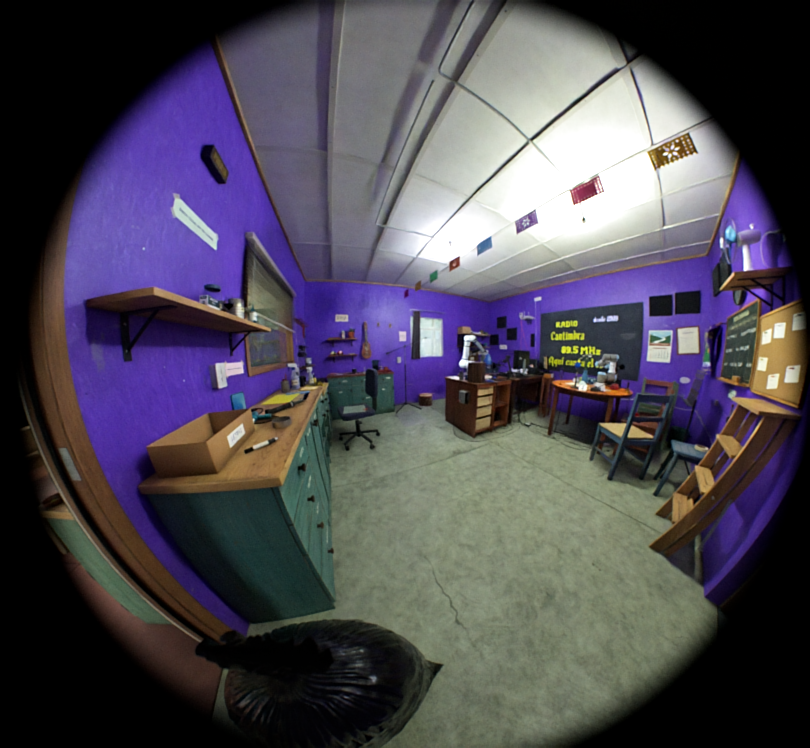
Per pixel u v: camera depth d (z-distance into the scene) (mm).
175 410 376
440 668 290
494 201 1171
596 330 2232
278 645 110
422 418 3046
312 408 952
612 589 395
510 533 889
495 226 1519
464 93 394
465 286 3465
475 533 931
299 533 421
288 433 607
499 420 2594
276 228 1208
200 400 508
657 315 1384
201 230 413
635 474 1056
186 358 440
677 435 1130
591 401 2420
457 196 1166
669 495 708
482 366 2165
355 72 293
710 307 806
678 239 776
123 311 185
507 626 410
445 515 1102
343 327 3157
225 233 570
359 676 135
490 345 4662
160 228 241
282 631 188
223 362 685
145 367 270
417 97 429
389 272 2805
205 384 546
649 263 1323
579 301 2430
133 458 205
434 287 3589
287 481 446
